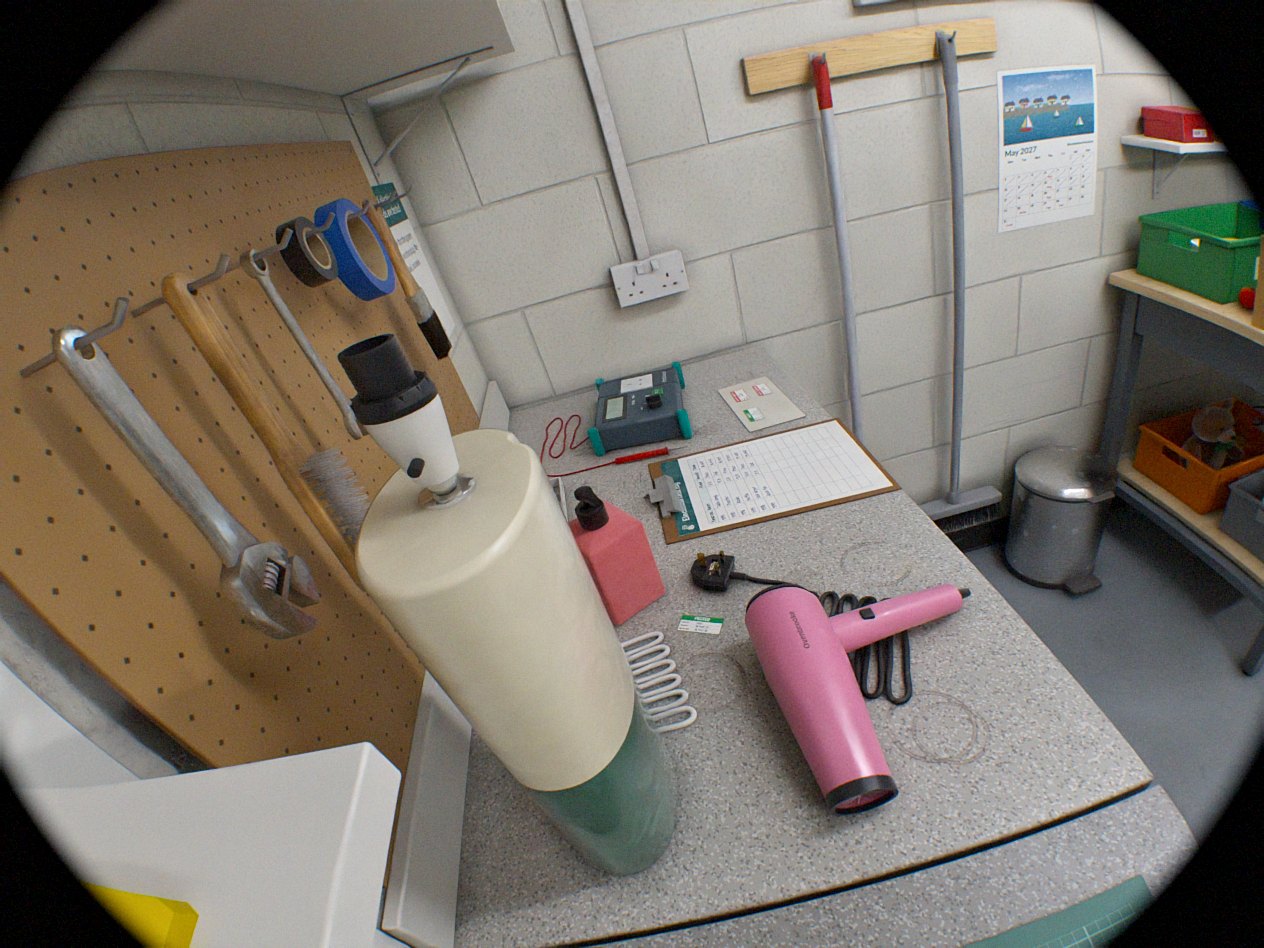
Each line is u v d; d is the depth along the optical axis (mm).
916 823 444
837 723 472
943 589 591
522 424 1286
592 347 1315
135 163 344
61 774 213
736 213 1187
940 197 1203
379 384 281
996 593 612
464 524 303
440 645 286
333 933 103
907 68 1053
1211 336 1110
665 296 1268
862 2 959
